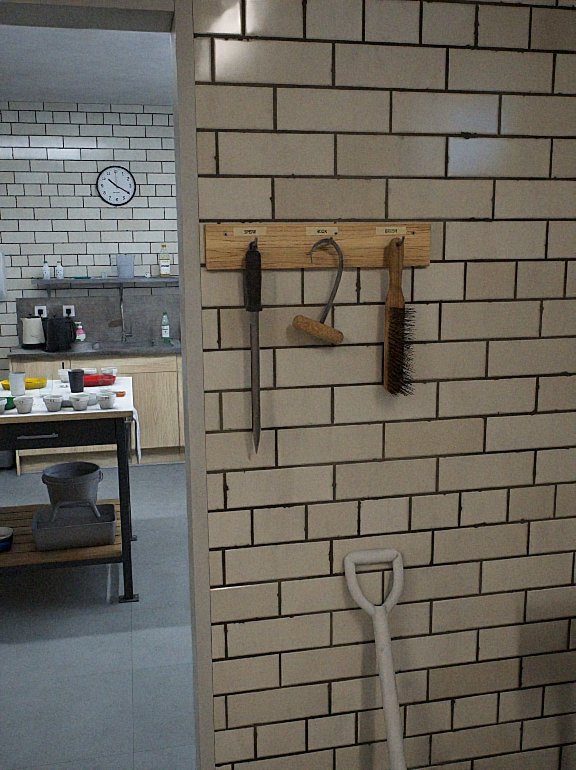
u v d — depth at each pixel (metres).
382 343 1.640
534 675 1.872
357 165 1.561
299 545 1.682
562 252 1.689
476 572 1.787
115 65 4.480
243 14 1.464
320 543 1.692
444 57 1.559
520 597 1.824
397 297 1.562
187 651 3.060
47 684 2.838
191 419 1.582
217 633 1.679
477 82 1.582
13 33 3.798
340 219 1.573
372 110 1.547
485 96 1.591
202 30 1.454
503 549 1.791
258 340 1.518
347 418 1.653
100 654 3.044
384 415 1.670
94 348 5.812
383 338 1.638
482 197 1.628
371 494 1.696
